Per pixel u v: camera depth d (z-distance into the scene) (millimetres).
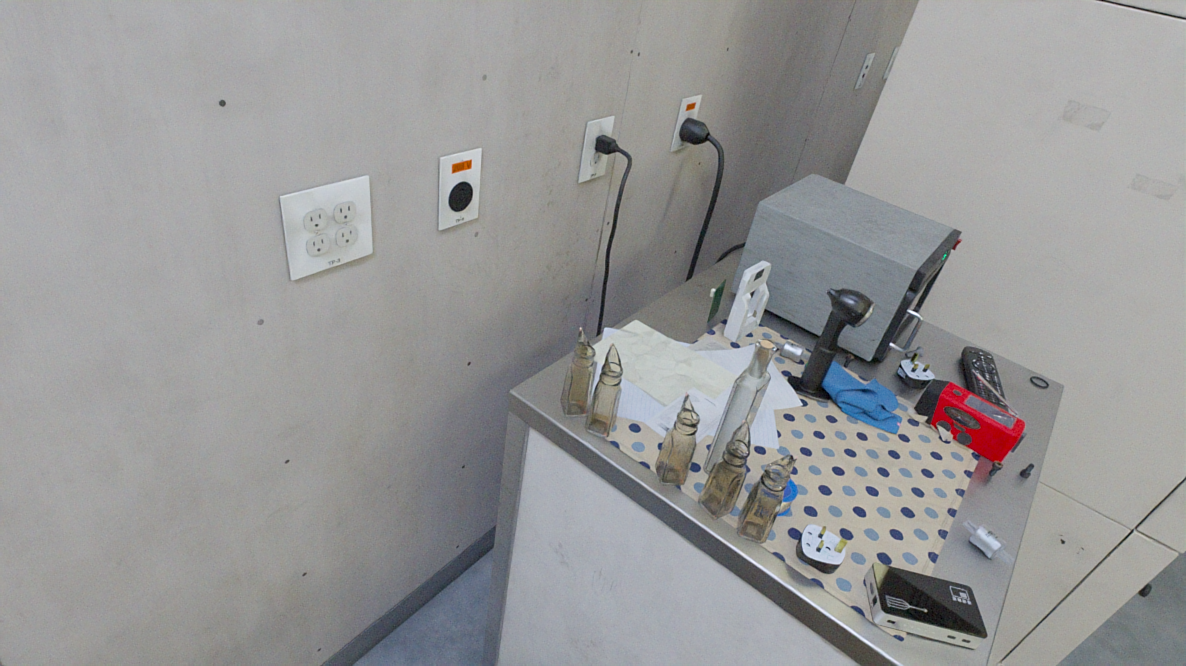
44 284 688
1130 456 1319
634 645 1015
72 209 676
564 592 1085
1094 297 1254
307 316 980
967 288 1389
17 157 621
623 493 870
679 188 1755
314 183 883
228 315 875
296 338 983
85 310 732
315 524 1225
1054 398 1156
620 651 1047
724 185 1986
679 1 1347
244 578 1142
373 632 1583
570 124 1257
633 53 1307
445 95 987
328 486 1202
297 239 897
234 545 1086
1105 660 1931
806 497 865
